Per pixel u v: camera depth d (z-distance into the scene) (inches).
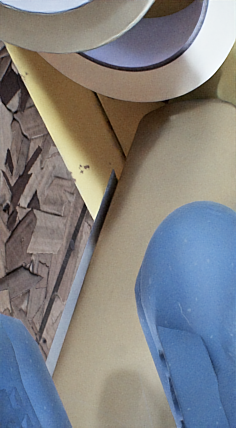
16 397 5.06
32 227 24.51
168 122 14.14
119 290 12.49
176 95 13.44
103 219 14.41
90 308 12.54
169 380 5.00
